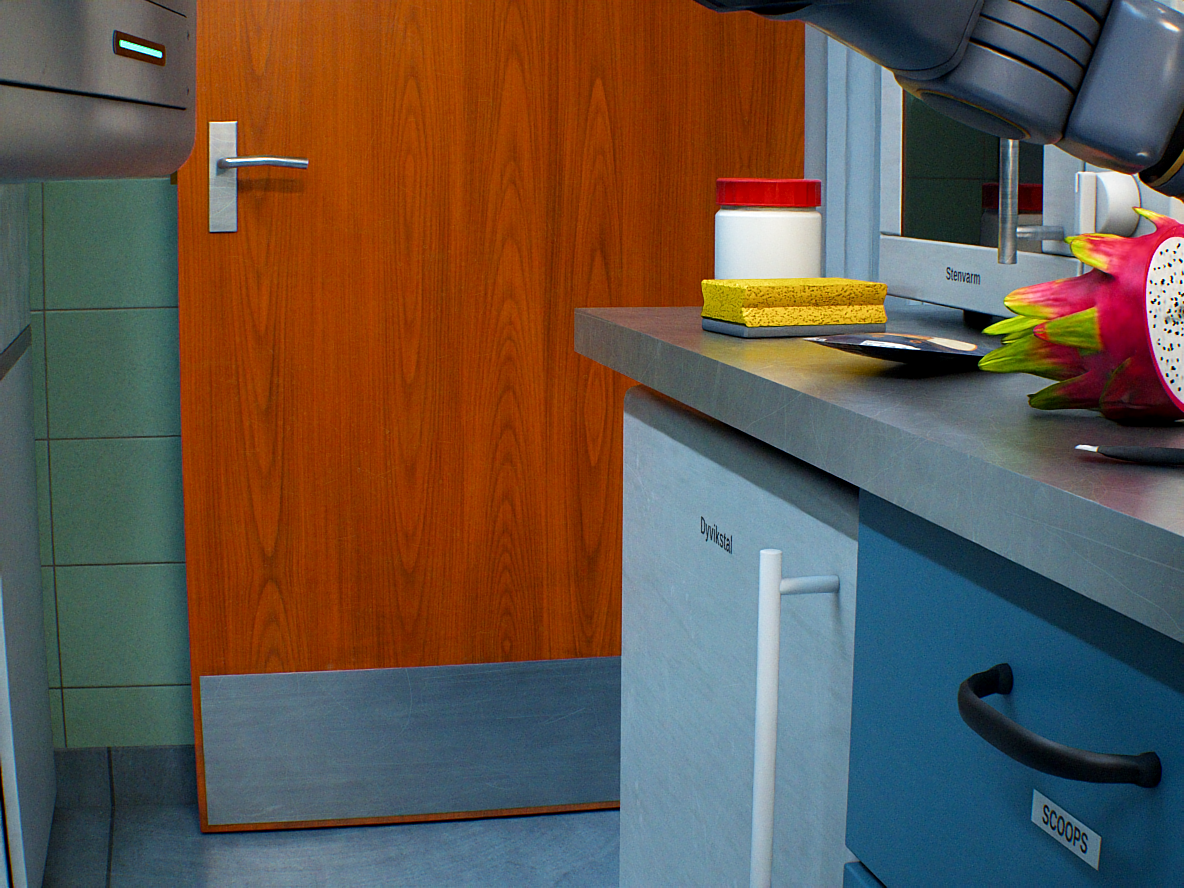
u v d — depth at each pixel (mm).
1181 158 600
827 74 2812
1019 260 1200
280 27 2568
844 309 1242
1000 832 752
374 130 2622
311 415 2658
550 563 2777
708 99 2735
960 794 793
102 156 573
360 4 2591
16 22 446
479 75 2647
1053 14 583
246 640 2681
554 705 2809
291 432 2655
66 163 531
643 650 1408
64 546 2759
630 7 2686
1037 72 586
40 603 2704
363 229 2639
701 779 1255
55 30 487
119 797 2826
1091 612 672
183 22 683
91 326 2723
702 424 1250
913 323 1347
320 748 2729
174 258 2737
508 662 2782
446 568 2739
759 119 2758
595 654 2814
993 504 711
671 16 2703
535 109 2674
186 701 2835
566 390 2745
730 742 1185
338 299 2644
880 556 886
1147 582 592
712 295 1255
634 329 1277
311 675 2711
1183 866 602
